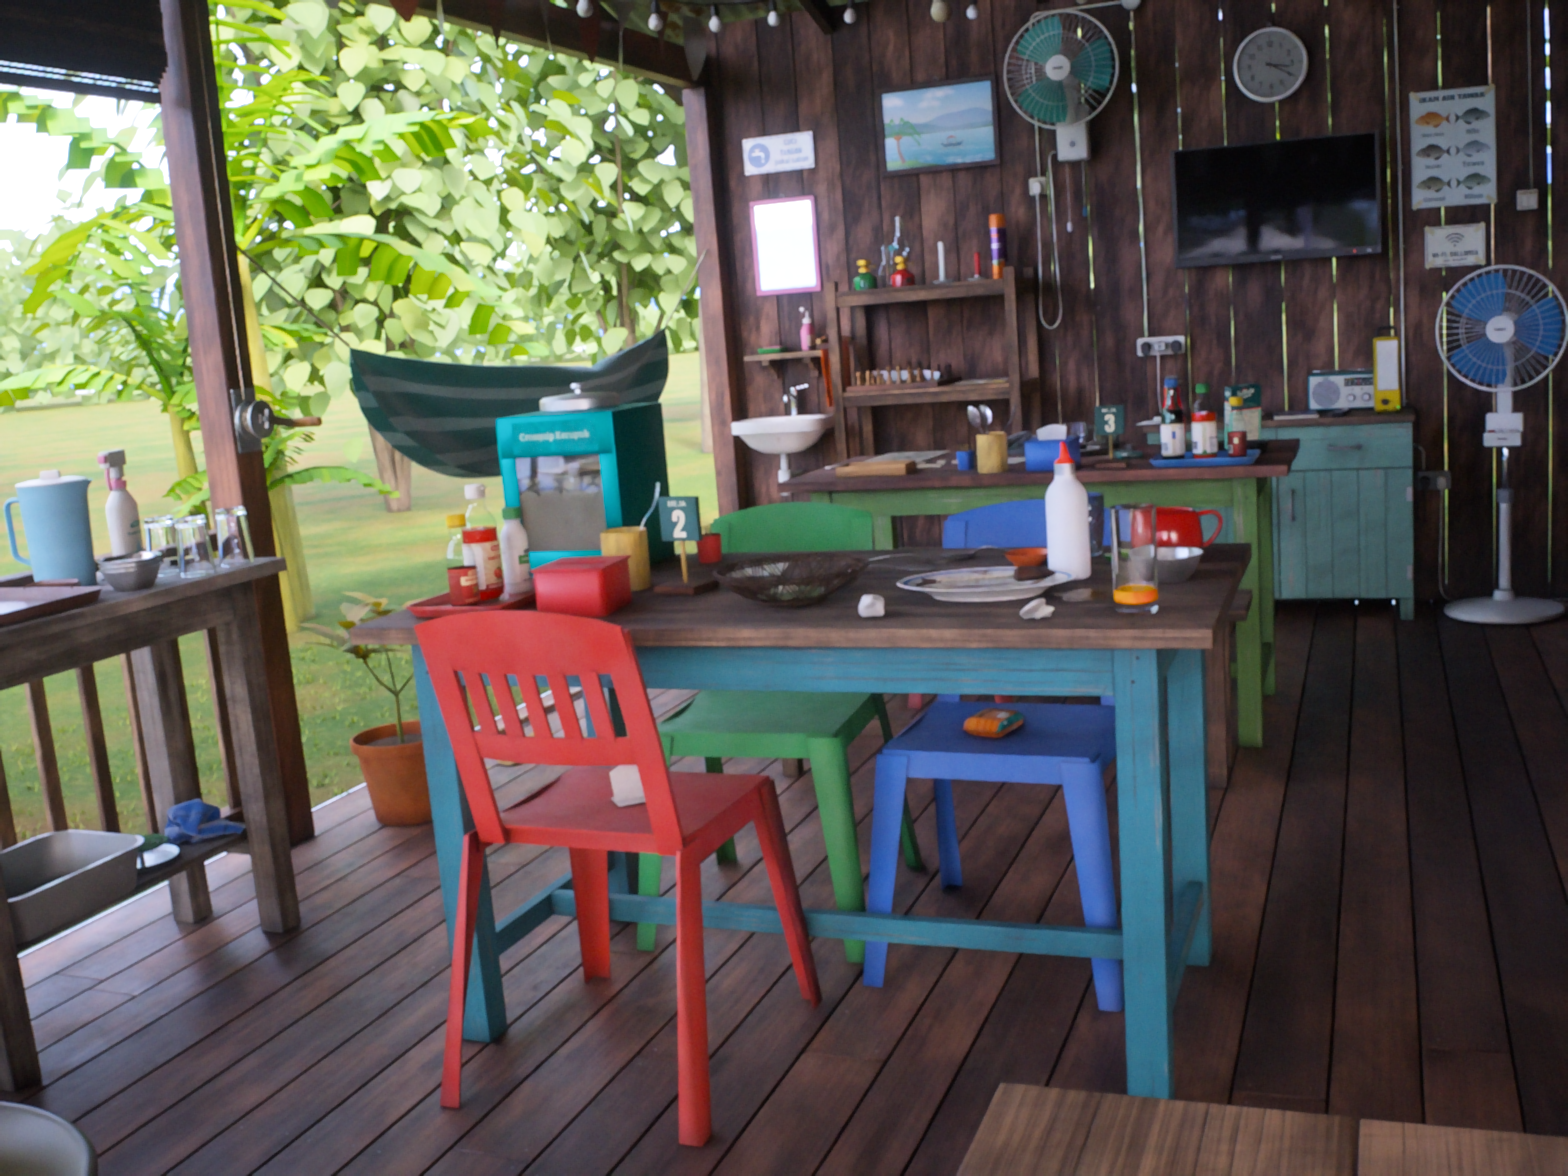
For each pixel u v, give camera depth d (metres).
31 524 2.819
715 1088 2.350
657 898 2.740
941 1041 2.447
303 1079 2.473
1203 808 2.586
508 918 2.694
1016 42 5.645
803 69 5.959
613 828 2.310
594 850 2.717
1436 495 5.415
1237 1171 0.730
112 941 3.145
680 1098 2.196
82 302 5.348
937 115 5.796
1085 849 2.496
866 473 4.155
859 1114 2.238
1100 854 2.487
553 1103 2.340
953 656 2.133
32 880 2.839
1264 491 4.276
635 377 5.590
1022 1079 2.303
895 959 2.779
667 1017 2.613
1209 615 2.021
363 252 7.379
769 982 2.722
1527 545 5.334
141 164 6.472
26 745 4.939
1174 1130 0.773
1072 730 2.680
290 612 6.659
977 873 3.175
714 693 3.127
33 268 5.491
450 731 2.303
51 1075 2.541
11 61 2.972
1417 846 3.114
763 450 6.052
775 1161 2.127
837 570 2.420
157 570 2.805
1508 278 5.193
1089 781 2.484
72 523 2.838
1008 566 2.531
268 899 3.122
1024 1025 2.479
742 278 6.218
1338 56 5.254
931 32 5.751
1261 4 5.311
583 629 2.108
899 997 2.620
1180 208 5.480
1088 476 3.860
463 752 2.313
